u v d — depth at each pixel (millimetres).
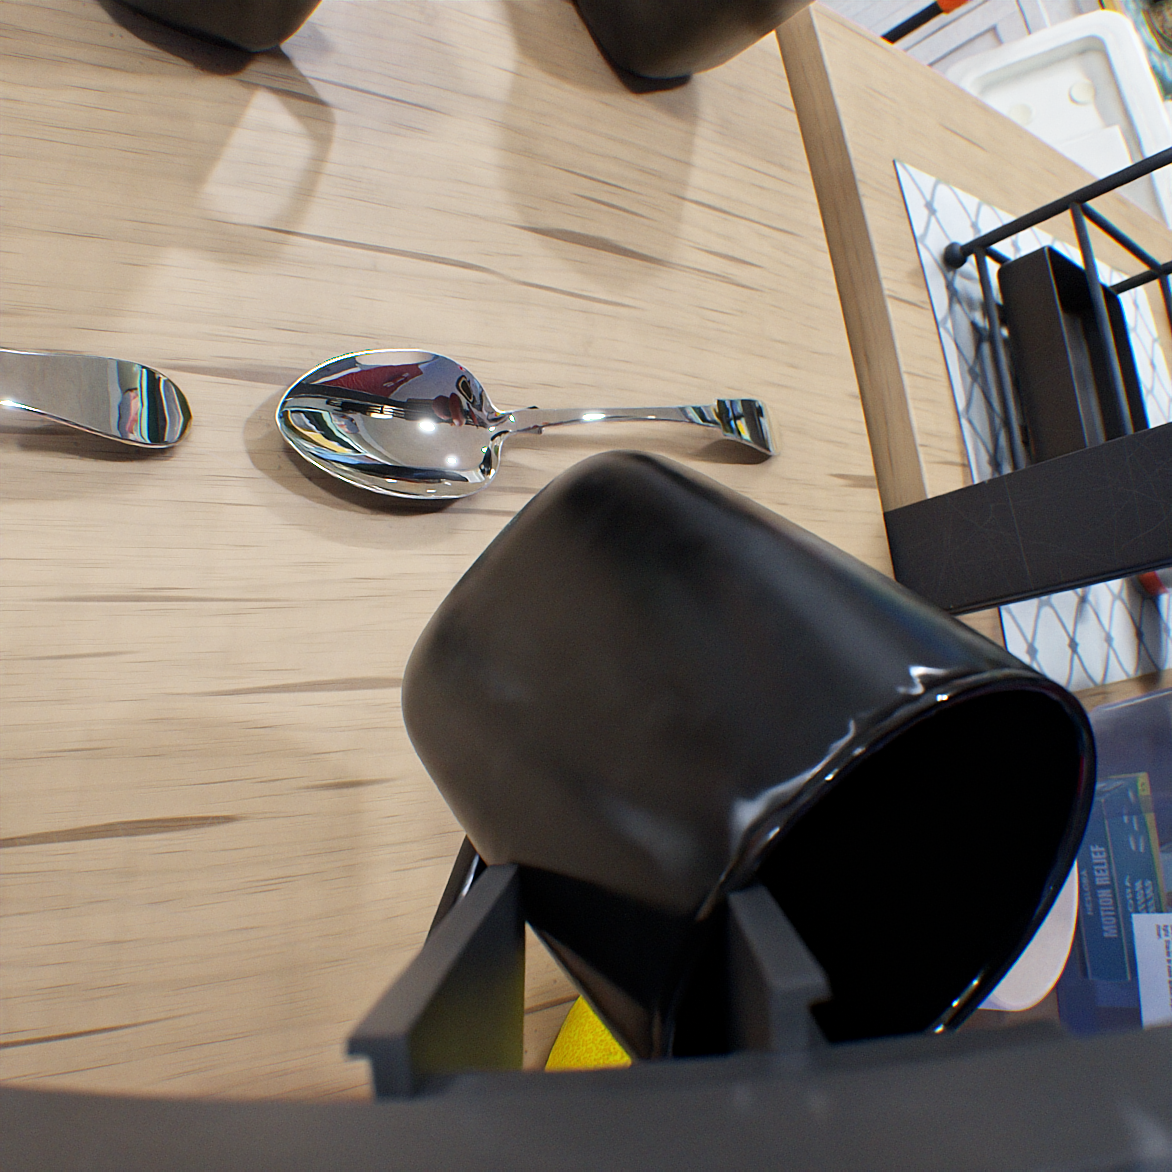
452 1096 73
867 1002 172
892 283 508
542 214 368
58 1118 59
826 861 195
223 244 287
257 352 287
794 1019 78
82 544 246
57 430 247
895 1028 166
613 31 393
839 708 123
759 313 433
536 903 144
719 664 136
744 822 119
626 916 127
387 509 303
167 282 274
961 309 546
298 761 269
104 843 233
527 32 386
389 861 279
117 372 249
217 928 245
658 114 423
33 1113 60
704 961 187
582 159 388
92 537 248
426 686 179
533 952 299
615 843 131
